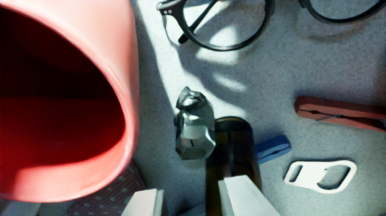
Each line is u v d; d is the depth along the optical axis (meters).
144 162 0.286
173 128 0.259
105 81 0.204
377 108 0.238
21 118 0.182
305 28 0.201
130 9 0.179
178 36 0.206
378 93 0.233
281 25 0.200
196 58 0.216
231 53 0.213
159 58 0.217
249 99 0.238
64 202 0.329
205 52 0.213
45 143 0.176
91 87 0.206
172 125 0.256
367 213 0.333
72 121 0.187
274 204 0.325
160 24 0.201
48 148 0.175
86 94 0.202
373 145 0.268
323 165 0.281
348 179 0.292
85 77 0.212
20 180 0.161
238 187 0.090
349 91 0.232
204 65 0.220
